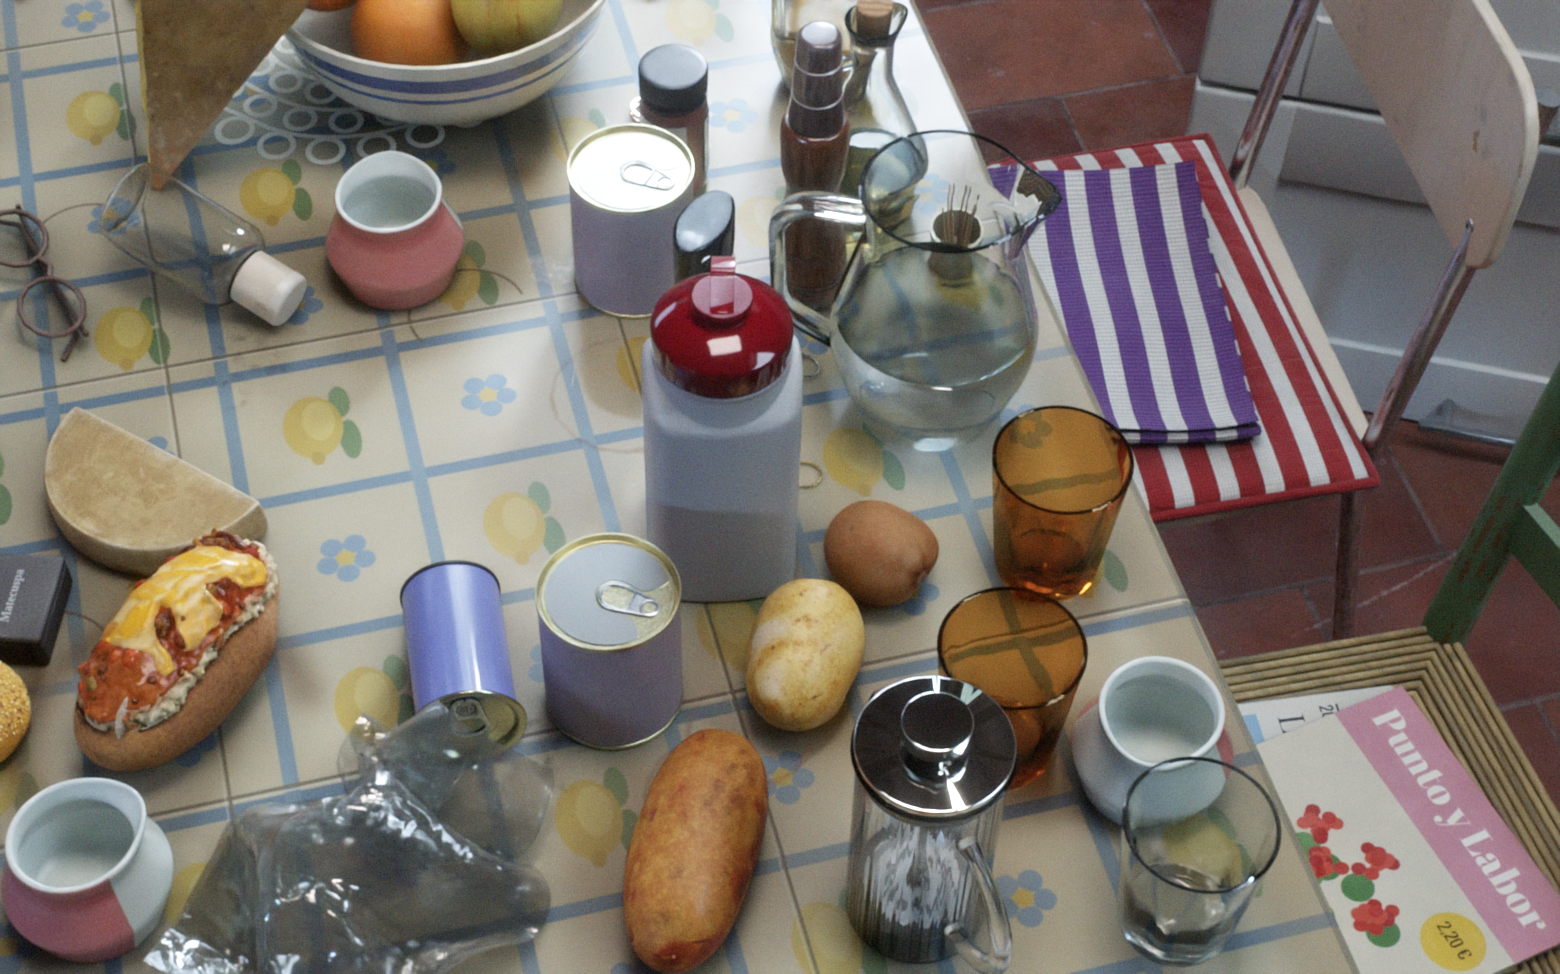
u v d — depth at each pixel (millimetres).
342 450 1424
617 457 1423
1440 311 1691
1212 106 2192
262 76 1623
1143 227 1898
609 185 1437
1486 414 2404
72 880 1237
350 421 1438
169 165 1540
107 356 1466
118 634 1250
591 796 1280
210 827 1265
